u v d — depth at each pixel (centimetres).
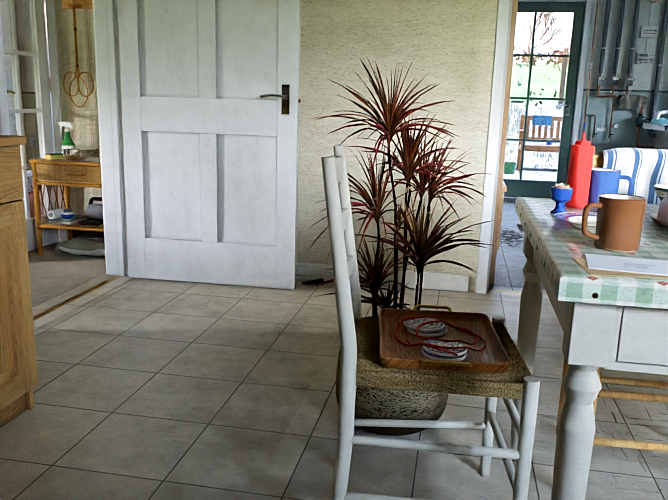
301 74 358.6
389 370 142.6
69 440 198.1
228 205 355.8
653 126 560.6
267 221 354.0
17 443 195.6
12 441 196.6
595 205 119.5
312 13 350.7
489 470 185.1
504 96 349.1
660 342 105.5
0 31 256.4
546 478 185.4
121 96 351.3
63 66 430.7
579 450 110.1
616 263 109.6
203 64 340.3
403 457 194.1
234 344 278.8
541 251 125.4
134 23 341.7
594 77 699.6
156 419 212.5
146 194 362.4
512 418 149.8
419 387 140.6
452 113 348.3
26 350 208.3
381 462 191.1
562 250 119.4
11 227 197.6
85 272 383.4
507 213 635.3
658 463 195.0
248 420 213.6
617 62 686.6
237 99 341.2
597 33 690.1
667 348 105.5
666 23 670.9
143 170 359.4
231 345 277.6
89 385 235.7
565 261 111.0
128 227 366.9
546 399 235.3
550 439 207.2
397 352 149.8
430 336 159.7
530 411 137.0
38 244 418.0
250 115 341.8
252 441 200.7
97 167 399.5
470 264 363.6
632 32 678.7
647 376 258.1
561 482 112.6
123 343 276.2
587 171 167.1
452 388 139.3
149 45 344.3
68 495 171.1
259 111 340.6
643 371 107.1
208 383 240.2
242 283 362.6
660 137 678.6
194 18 337.4
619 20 678.4
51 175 406.3
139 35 344.0
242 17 333.2
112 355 263.3
